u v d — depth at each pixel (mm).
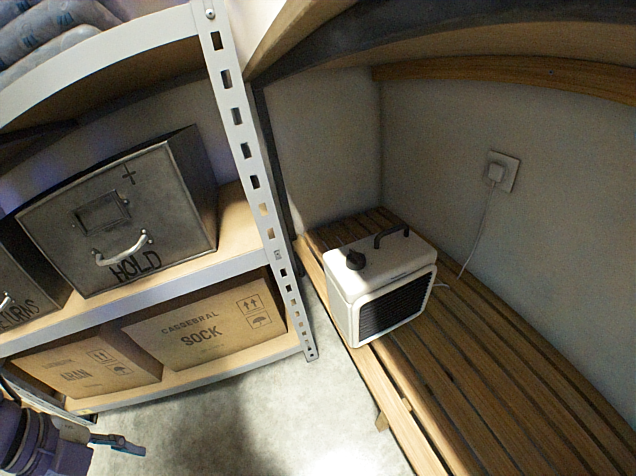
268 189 348
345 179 907
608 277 250
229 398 647
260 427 566
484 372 402
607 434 194
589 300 292
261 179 335
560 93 248
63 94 243
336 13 130
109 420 572
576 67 189
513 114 354
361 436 512
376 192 1000
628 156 177
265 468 472
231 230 475
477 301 549
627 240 207
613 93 155
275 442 528
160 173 309
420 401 395
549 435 254
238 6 460
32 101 154
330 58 176
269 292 550
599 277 268
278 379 686
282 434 545
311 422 565
